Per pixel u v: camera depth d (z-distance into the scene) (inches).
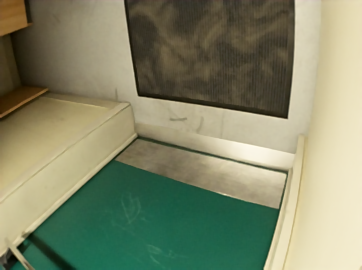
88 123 48.94
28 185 33.55
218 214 35.93
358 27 7.66
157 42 43.33
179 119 49.60
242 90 39.63
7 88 74.68
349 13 9.26
